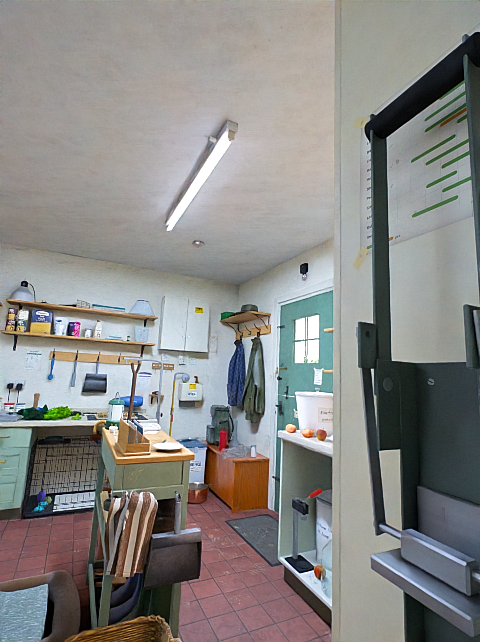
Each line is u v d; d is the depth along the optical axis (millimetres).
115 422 2031
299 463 2233
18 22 1192
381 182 386
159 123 1642
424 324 368
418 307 377
